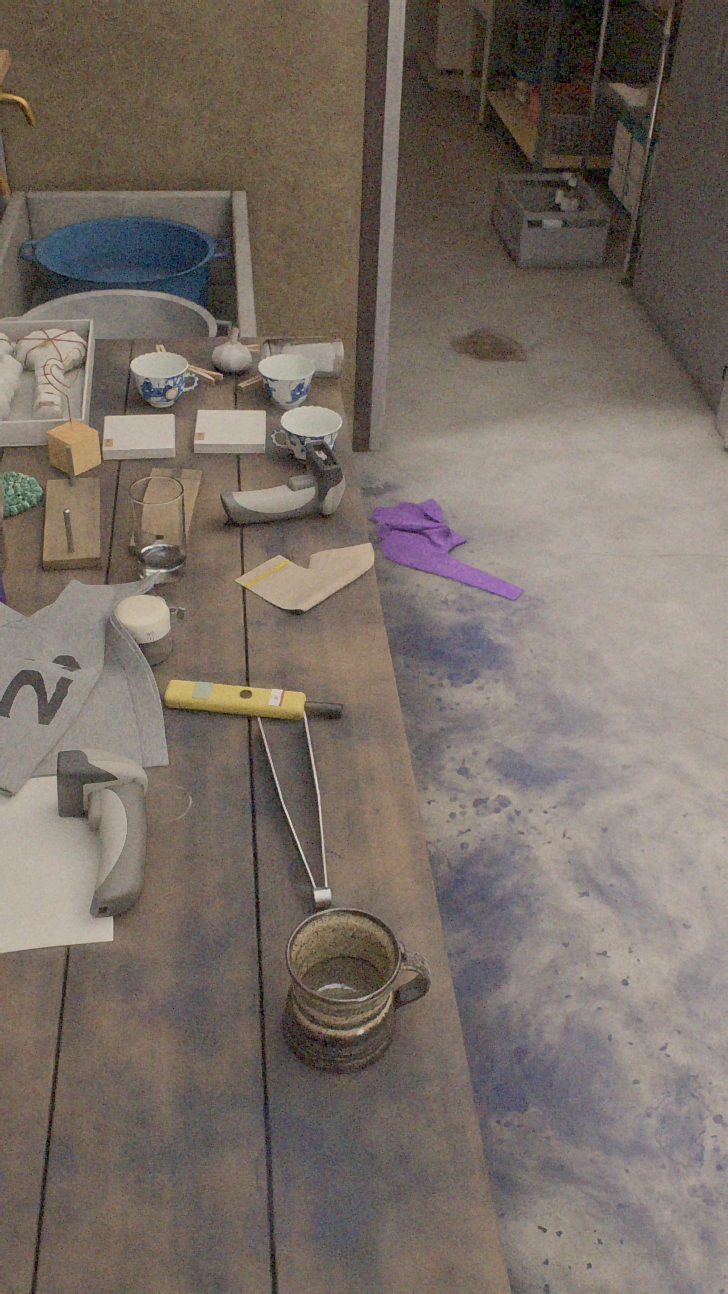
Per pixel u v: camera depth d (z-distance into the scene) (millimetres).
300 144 2805
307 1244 857
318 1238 861
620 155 4588
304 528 1575
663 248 3956
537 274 4376
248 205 2881
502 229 4602
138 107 2719
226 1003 1010
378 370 3185
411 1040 989
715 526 3098
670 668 2643
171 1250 850
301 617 1427
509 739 2449
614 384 3707
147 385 1777
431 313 4074
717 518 3128
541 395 3633
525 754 2415
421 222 4753
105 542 1535
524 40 5830
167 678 1332
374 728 1281
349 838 1159
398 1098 948
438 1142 921
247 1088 950
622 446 3407
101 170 2797
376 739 1268
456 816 2279
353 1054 953
